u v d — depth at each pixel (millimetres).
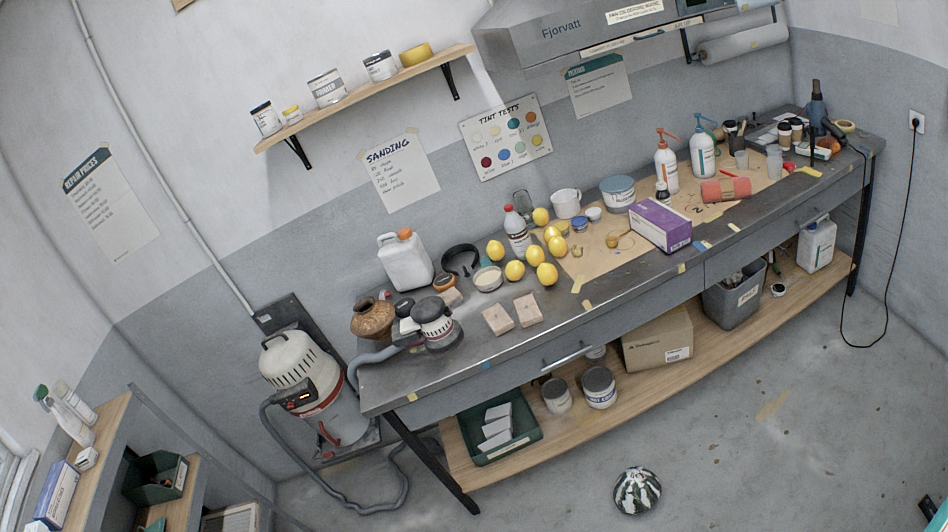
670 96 1588
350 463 2158
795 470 1262
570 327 1204
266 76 1242
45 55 924
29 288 1064
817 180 1211
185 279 1500
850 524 962
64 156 1129
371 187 1517
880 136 1266
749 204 1269
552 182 1667
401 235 1486
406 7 1241
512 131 1523
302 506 2003
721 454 1480
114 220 1307
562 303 1257
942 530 317
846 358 1487
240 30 1144
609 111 1570
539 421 1743
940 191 1007
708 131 1584
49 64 948
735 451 1460
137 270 1425
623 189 1428
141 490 1107
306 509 1980
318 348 1612
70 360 1174
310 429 2021
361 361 1333
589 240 1449
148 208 1331
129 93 1121
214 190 1375
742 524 1214
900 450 1028
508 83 1441
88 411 1043
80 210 1242
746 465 1389
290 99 1300
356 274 1669
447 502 1795
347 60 1285
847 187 1309
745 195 1279
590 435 1597
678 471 1511
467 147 1519
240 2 1099
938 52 736
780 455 1344
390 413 1269
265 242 1516
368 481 2027
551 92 1489
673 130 1668
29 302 1046
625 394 1684
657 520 1386
